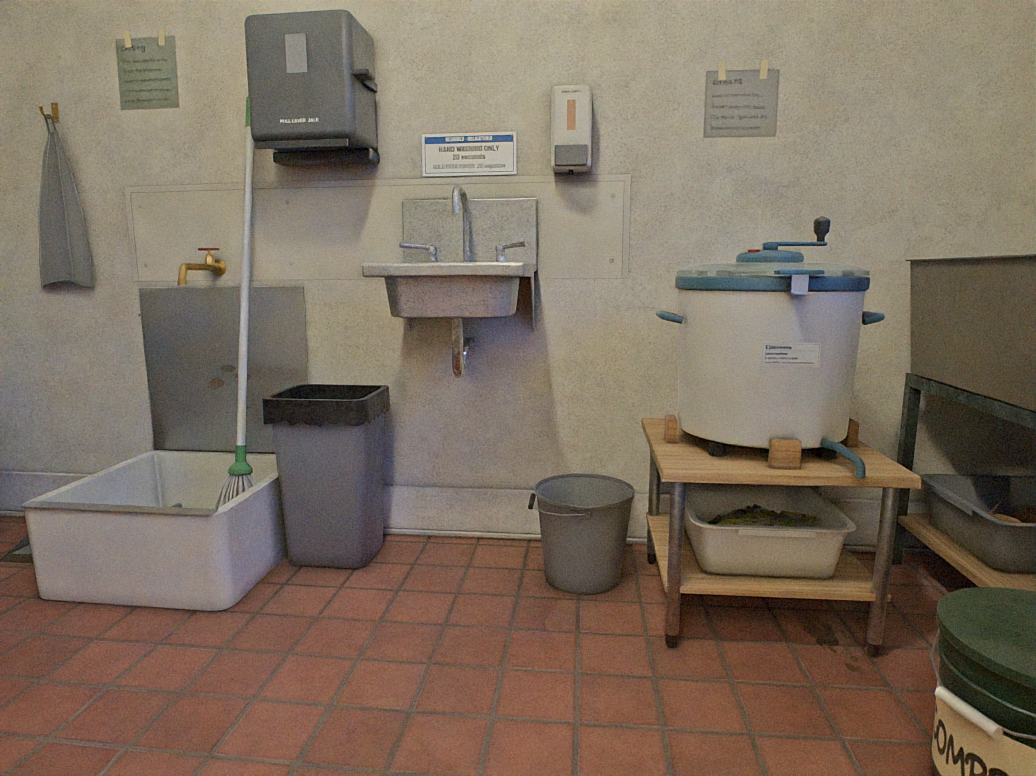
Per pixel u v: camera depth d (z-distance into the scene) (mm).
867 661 1399
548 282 1944
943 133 1753
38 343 2169
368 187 1952
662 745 1154
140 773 1085
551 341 1975
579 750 1144
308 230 1996
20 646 1462
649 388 1967
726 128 1812
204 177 2005
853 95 1762
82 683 1329
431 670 1382
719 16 1765
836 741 1157
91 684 1326
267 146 1745
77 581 1650
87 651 1445
